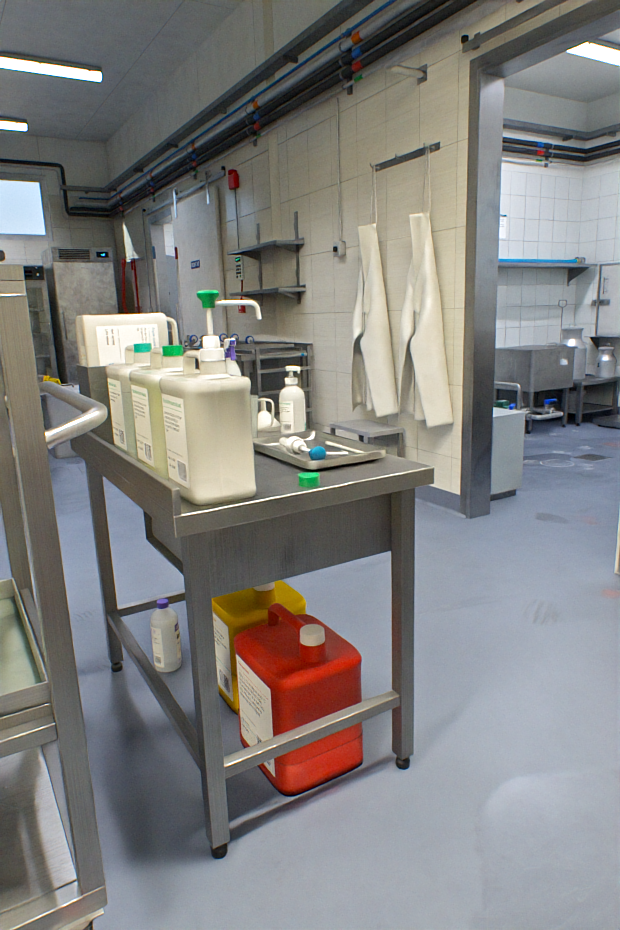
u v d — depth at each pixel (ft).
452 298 10.944
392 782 5.095
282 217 15.503
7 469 4.639
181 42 17.780
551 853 4.384
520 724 5.748
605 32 8.403
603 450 16.353
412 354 11.195
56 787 4.391
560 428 19.463
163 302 24.839
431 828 4.630
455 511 11.668
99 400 5.686
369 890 4.151
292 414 5.818
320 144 13.661
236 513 3.871
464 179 10.314
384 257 12.364
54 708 3.274
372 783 5.091
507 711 5.939
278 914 4.007
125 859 4.454
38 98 21.826
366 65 11.715
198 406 3.689
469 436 11.069
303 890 4.167
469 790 4.982
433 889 4.142
